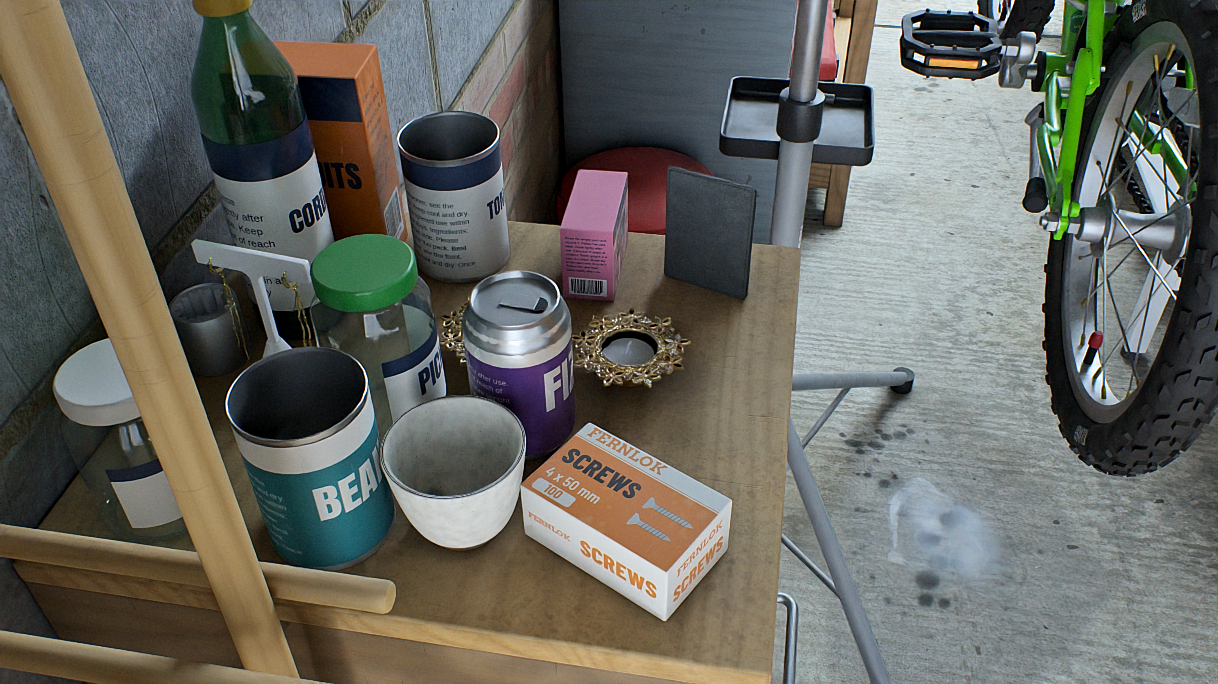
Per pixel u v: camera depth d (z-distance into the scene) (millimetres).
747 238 771
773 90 1502
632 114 1992
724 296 812
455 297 815
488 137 816
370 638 612
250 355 764
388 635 603
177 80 753
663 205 1831
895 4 3489
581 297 810
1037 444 1954
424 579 612
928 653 1620
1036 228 2489
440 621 590
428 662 618
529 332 612
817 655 1620
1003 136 2819
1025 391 2063
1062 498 1854
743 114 1467
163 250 759
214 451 430
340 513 591
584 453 625
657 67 1921
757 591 603
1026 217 2525
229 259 676
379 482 609
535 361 620
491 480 651
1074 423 881
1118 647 1624
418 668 624
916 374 2105
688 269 816
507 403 640
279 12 891
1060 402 926
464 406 634
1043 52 1061
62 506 658
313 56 755
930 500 1854
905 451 1945
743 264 787
